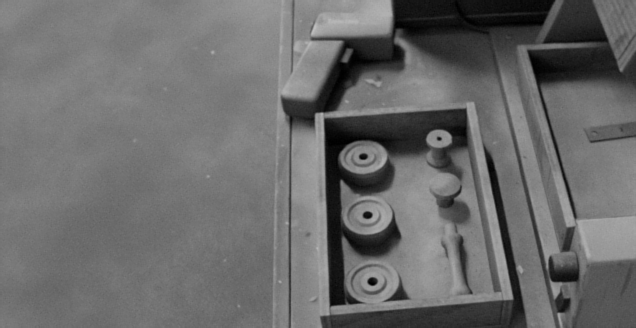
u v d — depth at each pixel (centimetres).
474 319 67.1
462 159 79.7
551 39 84.7
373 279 69.2
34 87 213.4
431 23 91.3
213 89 212.6
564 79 84.4
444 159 78.6
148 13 233.3
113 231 183.2
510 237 74.8
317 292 70.7
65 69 217.9
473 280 71.1
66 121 205.1
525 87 80.2
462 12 90.5
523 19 92.3
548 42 85.0
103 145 199.8
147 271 176.7
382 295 68.1
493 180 78.9
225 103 209.4
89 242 181.2
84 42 225.2
